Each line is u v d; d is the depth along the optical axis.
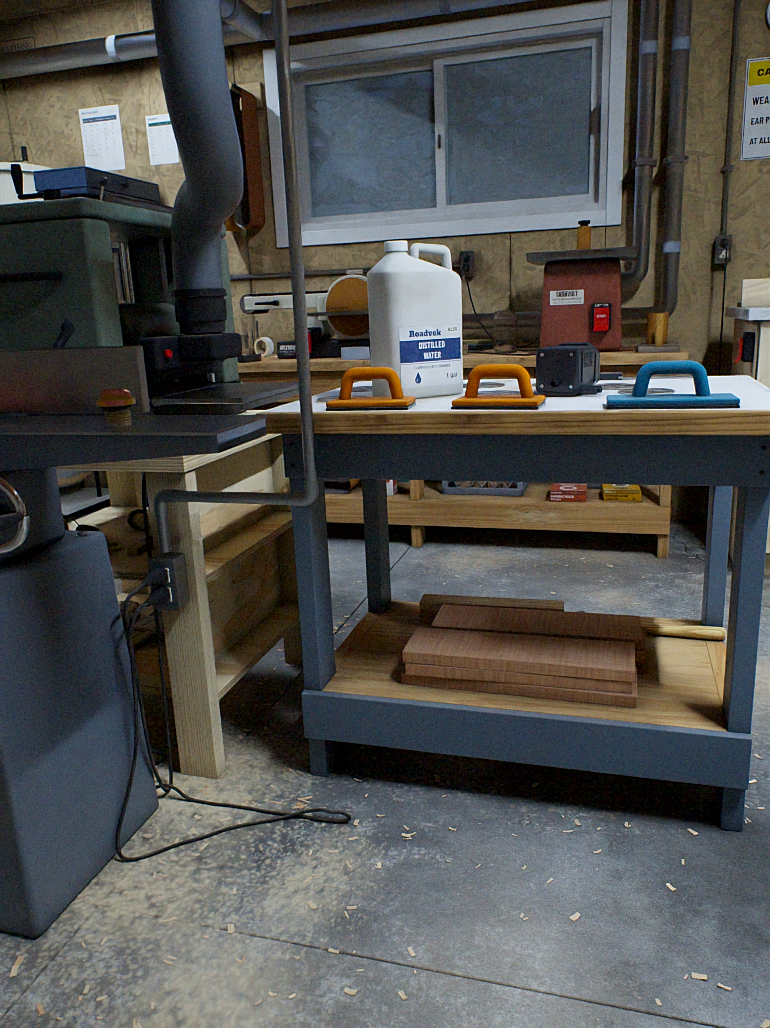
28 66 3.631
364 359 3.067
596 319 2.846
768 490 1.275
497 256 3.390
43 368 1.262
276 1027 1.081
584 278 2.870
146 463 1.505
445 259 1.561
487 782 1.617
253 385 1.844
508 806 1.536
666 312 2.932
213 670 1.631
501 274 3.404
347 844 1.446
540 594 2.649
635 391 1.289
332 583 2.841
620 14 3.031
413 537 3.219
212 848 1.451
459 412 1.324
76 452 1.096
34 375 1.270
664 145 3.111
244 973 1.172
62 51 3.558
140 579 1.638
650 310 3.174
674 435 1.275
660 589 2.648
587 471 1.328
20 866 1.223
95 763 1.384
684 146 3.007
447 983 1.140
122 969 1.189
